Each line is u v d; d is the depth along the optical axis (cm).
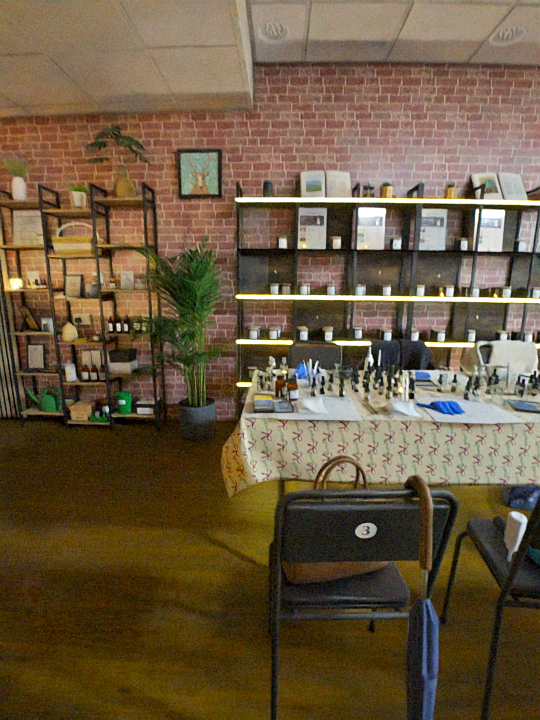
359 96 262.2
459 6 199.9
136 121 271.5
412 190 263.6
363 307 295.9
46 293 303.2
